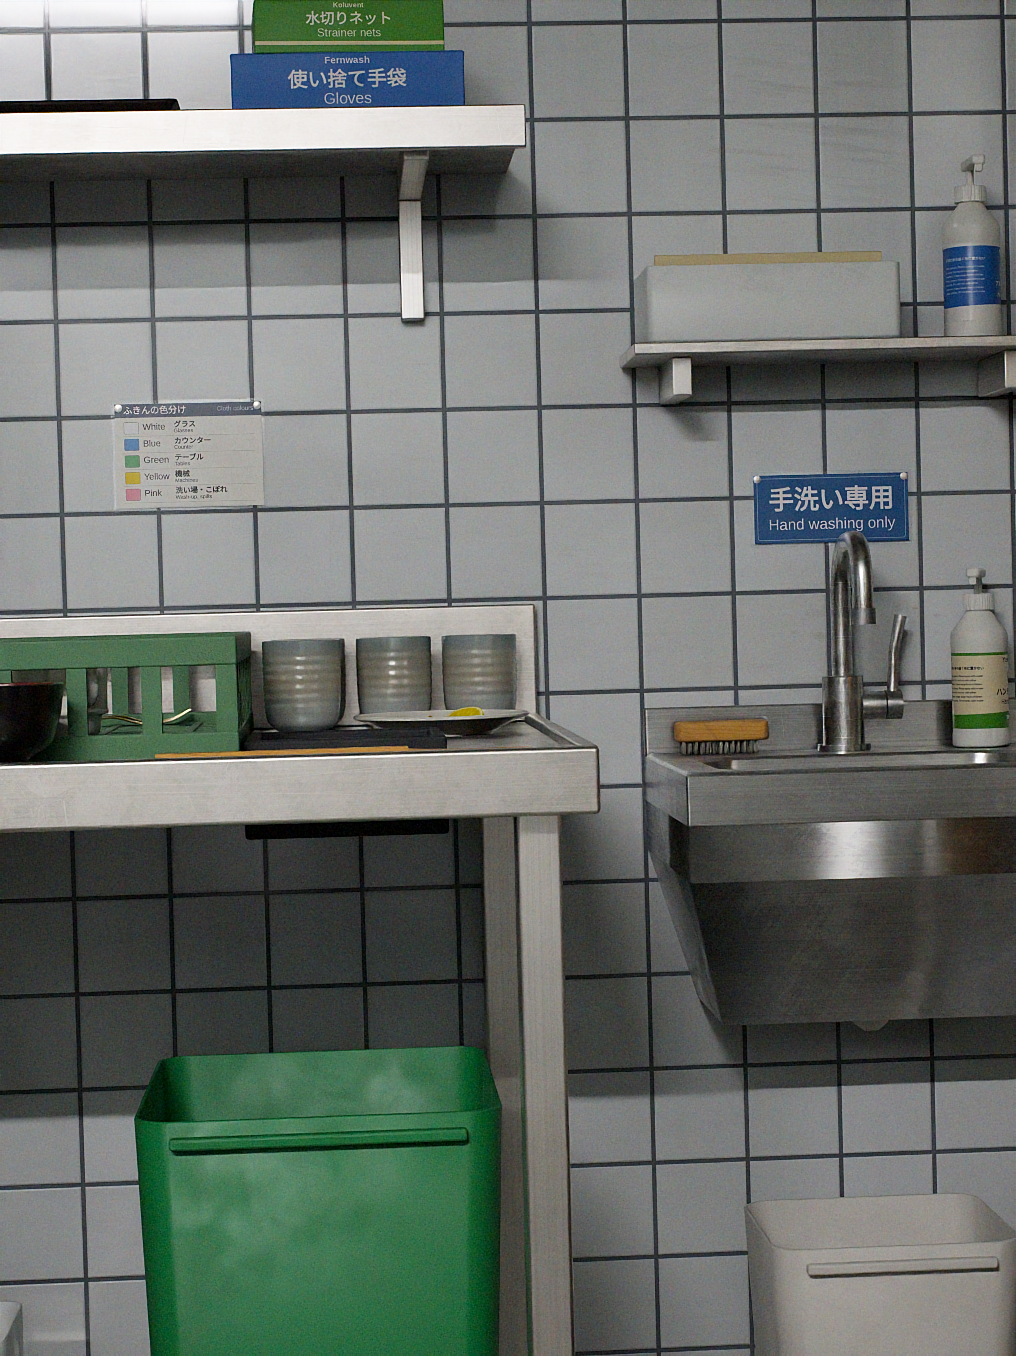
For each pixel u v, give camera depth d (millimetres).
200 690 2791
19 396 2794
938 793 2497
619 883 2844
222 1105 2560
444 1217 2242
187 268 2801
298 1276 2238
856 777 2492
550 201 2821
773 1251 2599
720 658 2844
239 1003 2824
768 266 2695
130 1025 2818
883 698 2797
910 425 2849
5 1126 2813
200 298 2803
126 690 2725
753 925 2539
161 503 2803
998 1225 2691
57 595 2802
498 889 2758
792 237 2837
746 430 2839
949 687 2859
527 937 2168
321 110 2503
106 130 2492
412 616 2802
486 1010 2763
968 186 2756
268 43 2583
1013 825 2504
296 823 2123
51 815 2108
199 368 2804
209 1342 2237
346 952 2829
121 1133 2820
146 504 2802
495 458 2825
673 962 2849
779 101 2832
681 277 2690
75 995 2814
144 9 2792
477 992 2838
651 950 2848
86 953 2813
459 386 2821
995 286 2753
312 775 2119
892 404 2848
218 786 2115
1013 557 2859
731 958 2575
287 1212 2234
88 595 2804
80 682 2237
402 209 2788
